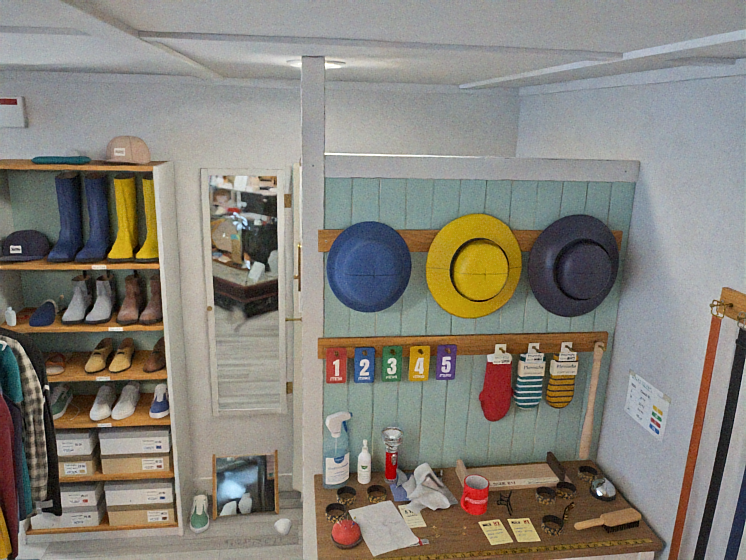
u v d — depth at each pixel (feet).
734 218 4.745
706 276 5.080
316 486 6.276
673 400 5.538
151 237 8.552
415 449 6.618
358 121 9.089
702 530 4.895
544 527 5.654
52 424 6.646
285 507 10.146
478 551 5.375
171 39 4.098
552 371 6.361
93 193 8.376
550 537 5.588
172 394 8.724
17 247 8.141
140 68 7.389
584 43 4.052
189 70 6.803
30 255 8.245
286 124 8.962
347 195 5.766
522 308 6.330
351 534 5.379
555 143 8.065
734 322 4.751
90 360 8.734
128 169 7.824
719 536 4.920
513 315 6.338
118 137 8.089
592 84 6.908
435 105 9.176
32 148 8.585
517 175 5.914
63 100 8.471
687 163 5.319
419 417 6.517
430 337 6.191
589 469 6.637
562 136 7.849
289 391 10.031
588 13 2.963
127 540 9.235
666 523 5.643
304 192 5.685
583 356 6.584
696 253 5.207
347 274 5.478
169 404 8.762
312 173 5.647
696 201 5.202
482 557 5.310
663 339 5.690
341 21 3.436
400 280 5.783
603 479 6.211
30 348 6.345
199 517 9.581
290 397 10.070
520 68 6.038
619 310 6.475
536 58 5.074
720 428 4.912
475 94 9.210
